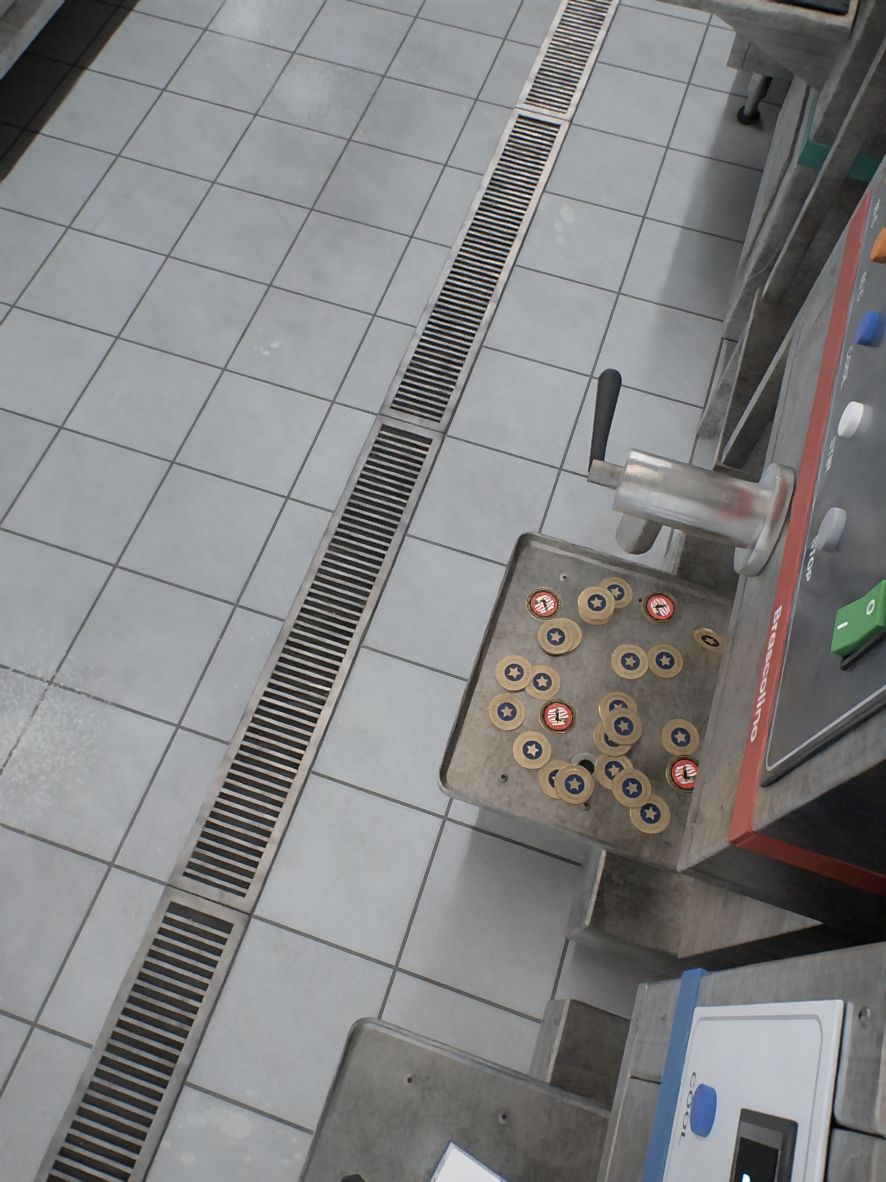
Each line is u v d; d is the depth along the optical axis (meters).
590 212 1.757
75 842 1.232
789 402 0.744
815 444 0.604
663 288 1.681
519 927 1.202
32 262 1.663
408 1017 1.153
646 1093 0.529
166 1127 1.096
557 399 1.567
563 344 1.619
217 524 1.445
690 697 1.063
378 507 1.466
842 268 0.697
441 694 1.335
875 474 0.452
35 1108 1.101
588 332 1.632
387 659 1.356
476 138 1.835
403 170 1.791
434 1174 0.840
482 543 1.444
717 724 0.638
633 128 1.859
